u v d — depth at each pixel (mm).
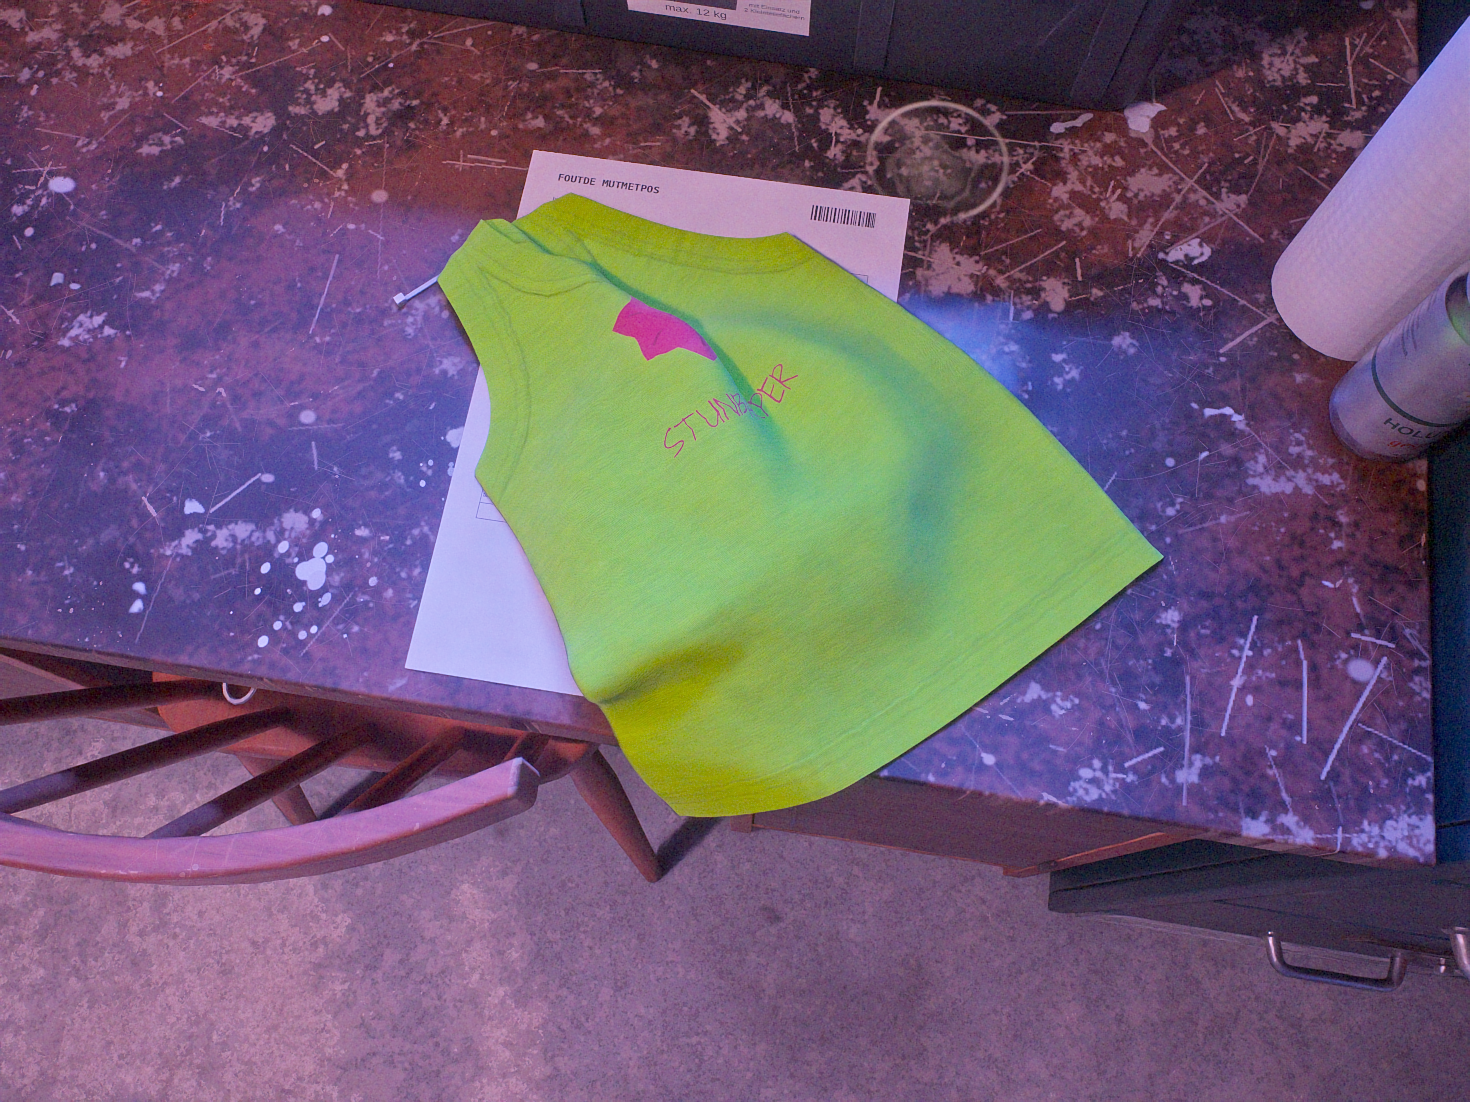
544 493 576
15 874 1286
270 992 1246
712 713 552
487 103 677
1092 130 667
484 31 692
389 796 670
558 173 661
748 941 1258
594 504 558
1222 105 672
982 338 628
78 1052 1230
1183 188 655
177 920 1269
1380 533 592
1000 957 1250
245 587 589
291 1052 1228
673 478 557
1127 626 579
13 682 1045
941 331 629
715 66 683
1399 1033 1224
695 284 633
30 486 607
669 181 658
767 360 583
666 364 571
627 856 1286
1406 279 548
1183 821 550
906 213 651
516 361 618
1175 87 676
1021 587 580
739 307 622
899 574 555
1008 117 671
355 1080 1219
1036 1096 1209
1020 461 600
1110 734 563
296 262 646
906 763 559
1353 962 1231
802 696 553
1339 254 569
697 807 582
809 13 634
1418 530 593
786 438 576
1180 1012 1232
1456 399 525
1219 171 658
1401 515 595
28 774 1319
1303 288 603
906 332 621
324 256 647
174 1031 1235
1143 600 583
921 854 1284
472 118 674
